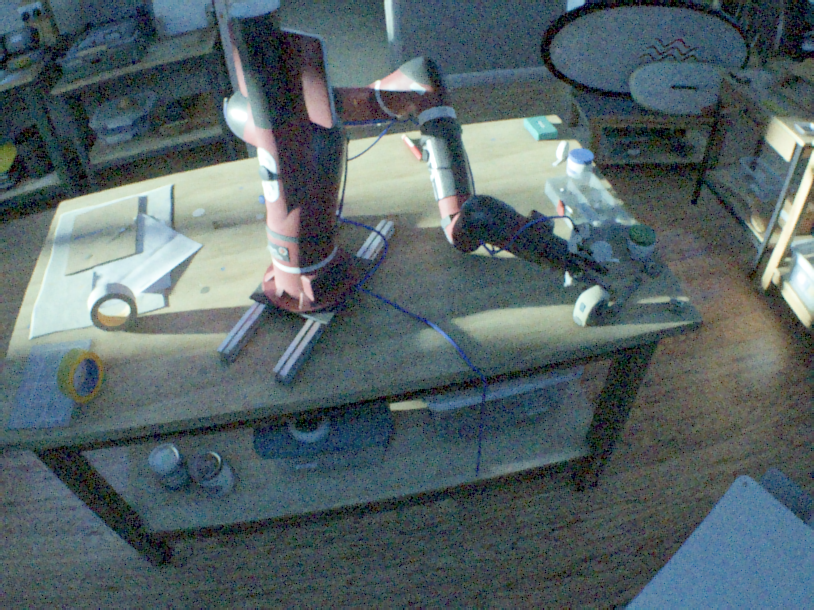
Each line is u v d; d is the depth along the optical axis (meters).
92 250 1.462
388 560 1.724
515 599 1.610
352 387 1.126
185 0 2.805
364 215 1.483
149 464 1.588
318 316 1.206
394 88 1.373
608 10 2.587
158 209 1.569
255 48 0.861
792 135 1.933
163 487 1.651
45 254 1.480
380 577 1.687
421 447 1.717
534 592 1.620
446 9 3.381
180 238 1.470
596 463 1.694
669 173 3.025
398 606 1.620
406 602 1.627
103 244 1.474
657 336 1.189
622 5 2.557
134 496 1.629
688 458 1.878
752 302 2.348
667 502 1.776
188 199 1.591
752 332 2.234
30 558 1.705
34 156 2.943
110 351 1.219
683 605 0.774
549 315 1.221
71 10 2.845
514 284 1.289
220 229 1.485
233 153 3.164
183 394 1.132
